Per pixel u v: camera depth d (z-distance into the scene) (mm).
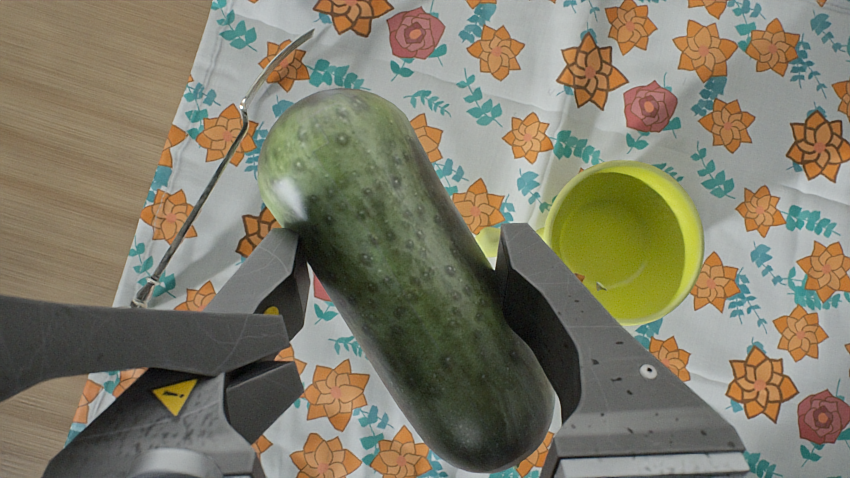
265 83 268
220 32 269
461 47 275
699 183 277
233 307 141
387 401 262
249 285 148
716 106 281
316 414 260
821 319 277
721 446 116
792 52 285
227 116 266
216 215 263
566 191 241
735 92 282
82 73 265
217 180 254
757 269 277
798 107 283
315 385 260
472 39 276
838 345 277
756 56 284
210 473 102
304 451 258
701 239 243
